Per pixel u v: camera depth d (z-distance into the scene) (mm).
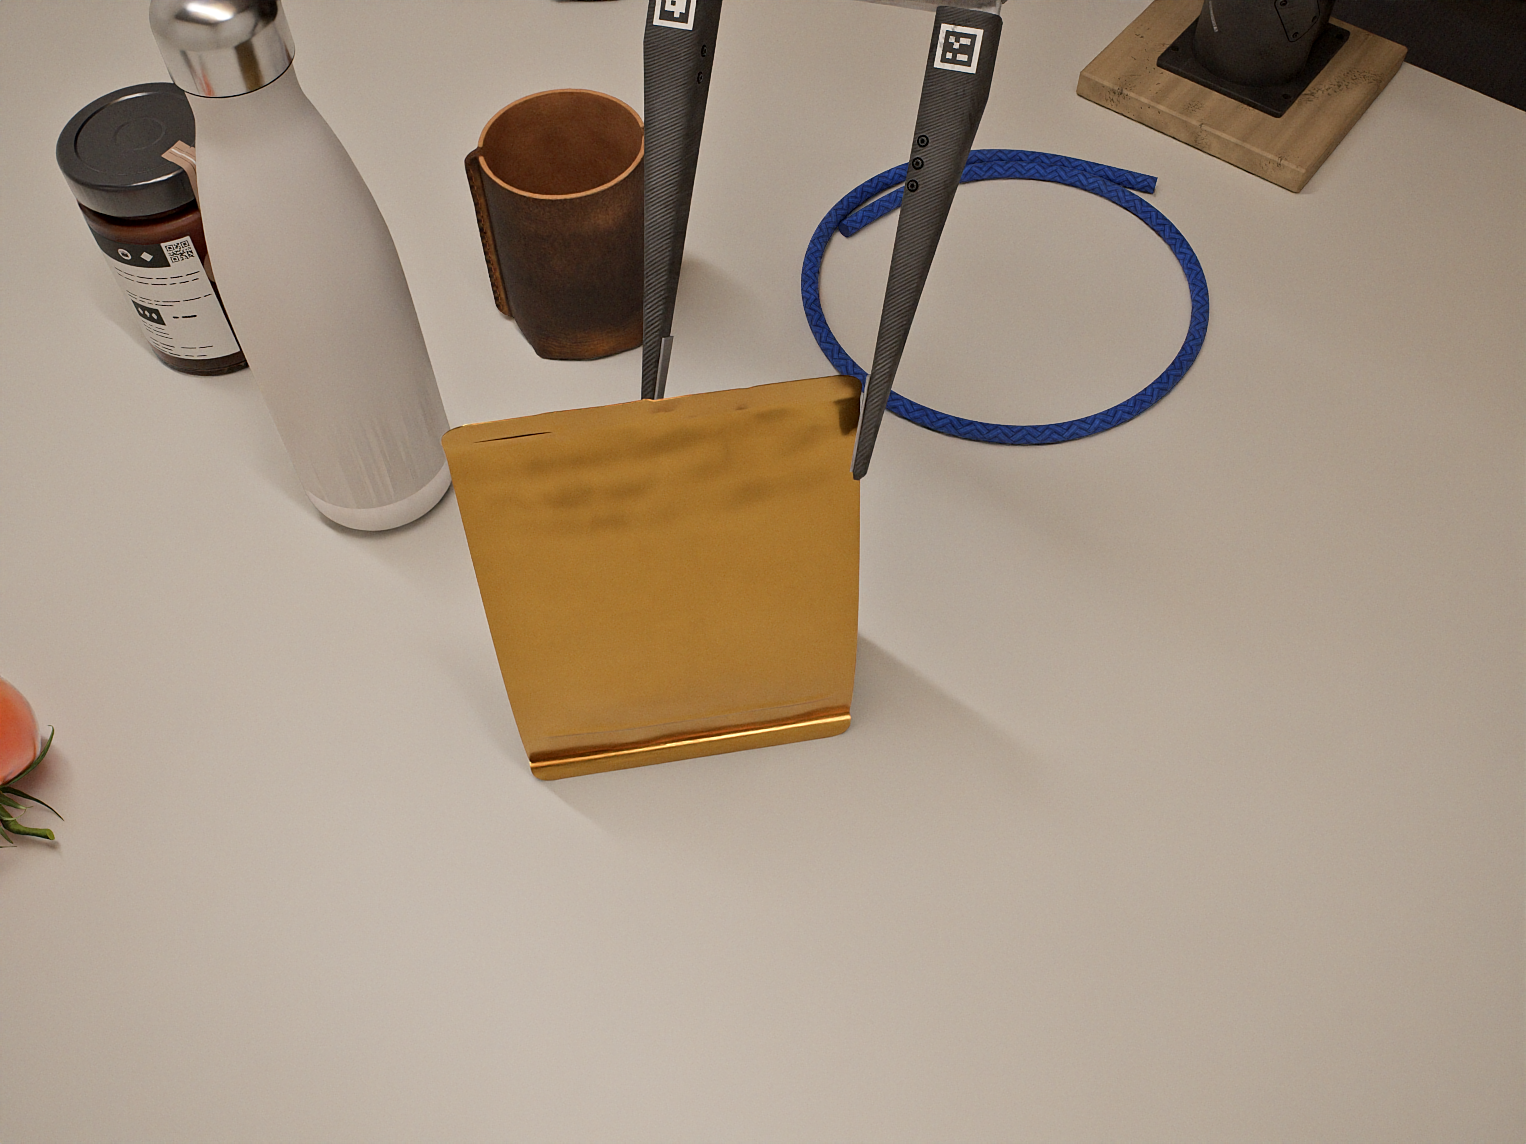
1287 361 691
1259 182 765
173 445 665
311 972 522
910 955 525
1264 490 646
